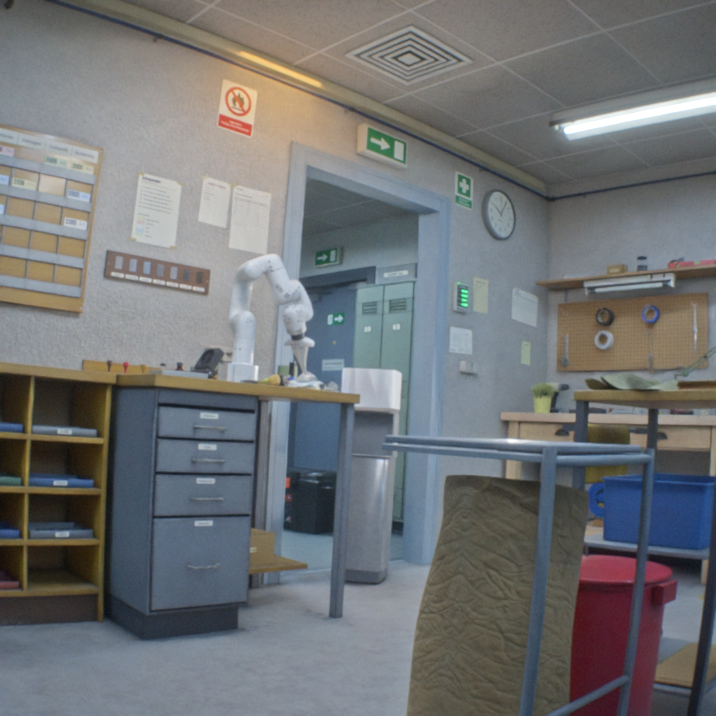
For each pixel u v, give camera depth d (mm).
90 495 2554
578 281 4650
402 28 3087
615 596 1431
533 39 3082
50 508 2675
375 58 3376
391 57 3380
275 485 3417
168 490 2357
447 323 4296
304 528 5049
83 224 2789
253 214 3392
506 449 1175
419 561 4094
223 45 3239
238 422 2554
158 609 2304
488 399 4542
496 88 3633
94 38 2835
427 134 4182
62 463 2721
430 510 4137
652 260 4463
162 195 3066
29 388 2335
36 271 2654
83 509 2595
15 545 2350
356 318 5743
